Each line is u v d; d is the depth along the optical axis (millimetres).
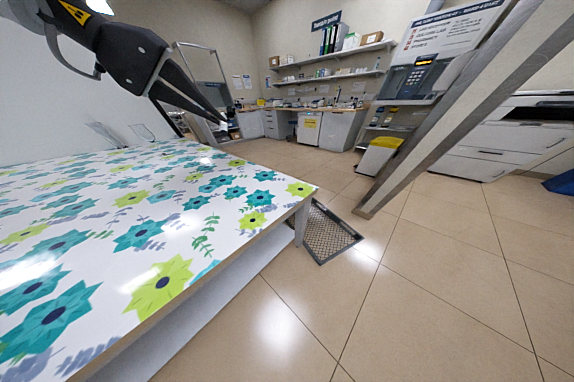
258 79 3159
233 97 3008
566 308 639
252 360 539
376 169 1610
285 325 619
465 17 1120
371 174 1695
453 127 499
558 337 565
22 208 354
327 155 2421
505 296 683
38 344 150
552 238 942
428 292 706
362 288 730
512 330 586
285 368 520
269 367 523
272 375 508
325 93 2462
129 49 164
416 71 1460
